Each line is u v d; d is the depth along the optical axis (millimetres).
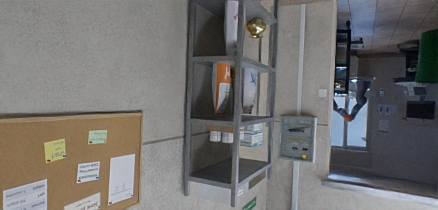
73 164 1083
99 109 1191
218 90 1744
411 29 4333
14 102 902
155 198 1546
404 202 2723
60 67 1031
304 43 3147
